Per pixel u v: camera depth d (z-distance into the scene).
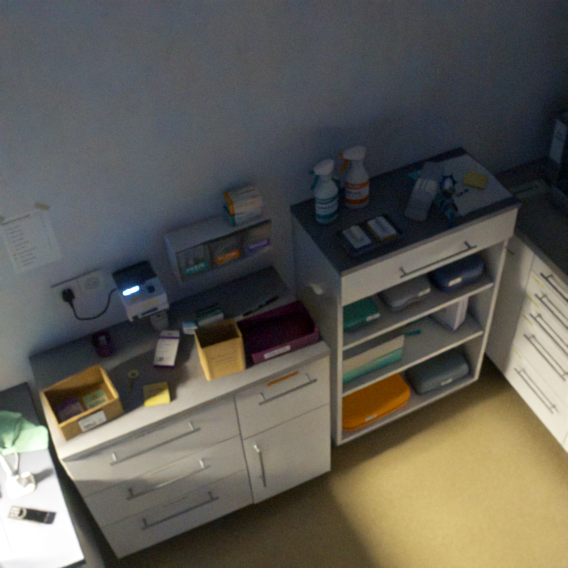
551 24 2.491
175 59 1.968
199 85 2.056
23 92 1.828
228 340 2.347
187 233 2.337
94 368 2.275
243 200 2.303
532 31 2.474
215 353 2.240
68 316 2.391
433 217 2.433
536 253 2.614
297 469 2.816
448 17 2.278
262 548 2.802
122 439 2.212
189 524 2.740
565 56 2.631
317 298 2.596
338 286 2.363
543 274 2.614
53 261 2.222
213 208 2.373
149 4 1.828
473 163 2.622
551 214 2.712
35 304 2.296
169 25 1.893
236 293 2.574
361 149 2.333
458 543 2.762
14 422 2.344
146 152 2.123
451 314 2.934
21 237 2.110
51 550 2.045
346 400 3.067
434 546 2.762
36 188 2.031
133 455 2.236
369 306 2.661
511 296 2.919
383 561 2.734
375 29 2.190
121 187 2.162
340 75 2.249
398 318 2.691
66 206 2.117
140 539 2.661
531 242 2.620
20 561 2.020
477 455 3.032
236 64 2.064
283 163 2.380
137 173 2.156
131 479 2.381
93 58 1.857
